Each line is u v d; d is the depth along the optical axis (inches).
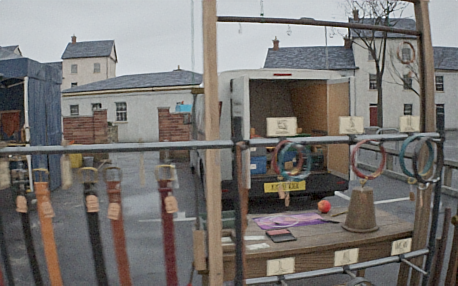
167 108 400.31
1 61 189.85
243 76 146.60
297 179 35.11
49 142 238.39
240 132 37.95
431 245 43.32
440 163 38.33
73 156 346.70
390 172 270.67
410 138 39.61
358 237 64.82
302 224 74.63
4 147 34.61
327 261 64.36
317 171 184.90
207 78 54.47
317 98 212.00
